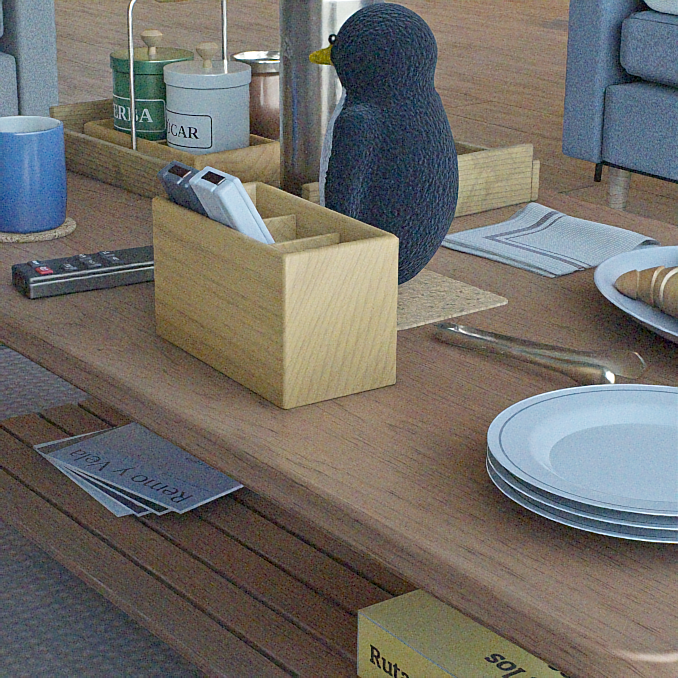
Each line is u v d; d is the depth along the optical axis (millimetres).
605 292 1285
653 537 903
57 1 6177
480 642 1272
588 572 905
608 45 2915
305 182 1563
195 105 1668
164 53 1774
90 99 4384
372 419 1114
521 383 1181
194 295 1210
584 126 2979
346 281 1127
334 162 1290
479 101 4400
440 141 1316
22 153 1496
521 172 1653
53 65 3216
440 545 935
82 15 5839
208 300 1192
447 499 994
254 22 5712
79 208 1635
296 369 1124
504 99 4431
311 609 1453
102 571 1518
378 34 1288
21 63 3178
